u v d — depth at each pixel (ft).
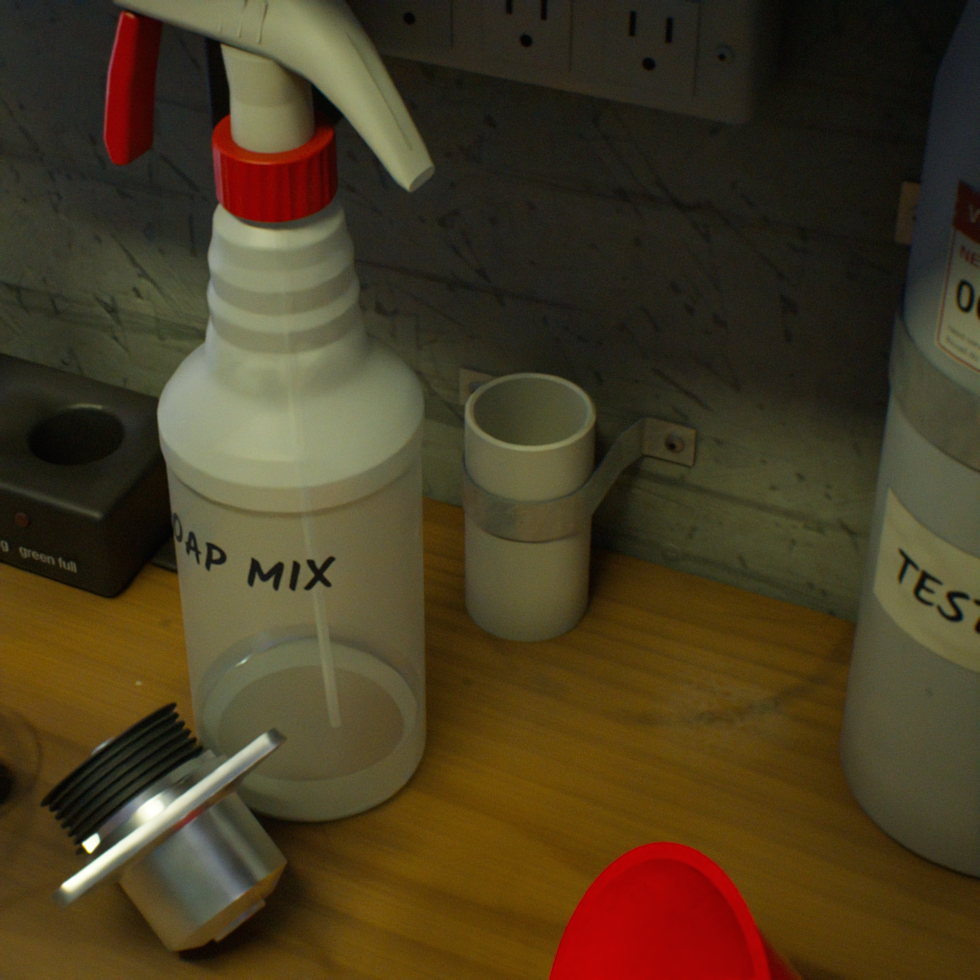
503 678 2.809
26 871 2.608
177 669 2.863
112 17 2.907
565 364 2.858
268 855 2.420
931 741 2.418
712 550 2.913
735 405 2.758
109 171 3.069
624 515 2.955
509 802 2.642
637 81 2.427
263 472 2.305
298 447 2.301
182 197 3.028
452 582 2.960
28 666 2.887
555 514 2.725
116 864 2.347
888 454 2.340
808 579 2.859
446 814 2.634
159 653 2.889
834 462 2.732
